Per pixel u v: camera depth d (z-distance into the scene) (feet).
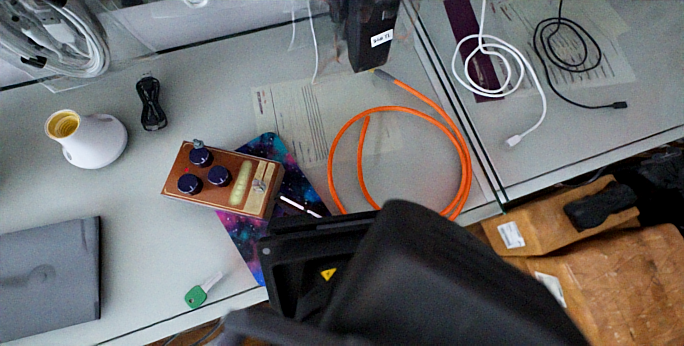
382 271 0.227
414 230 0.254
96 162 1.317
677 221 3.977
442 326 0.220
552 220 3.624
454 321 0.217
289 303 0.679
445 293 0.215
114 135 1.340
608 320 3.180
